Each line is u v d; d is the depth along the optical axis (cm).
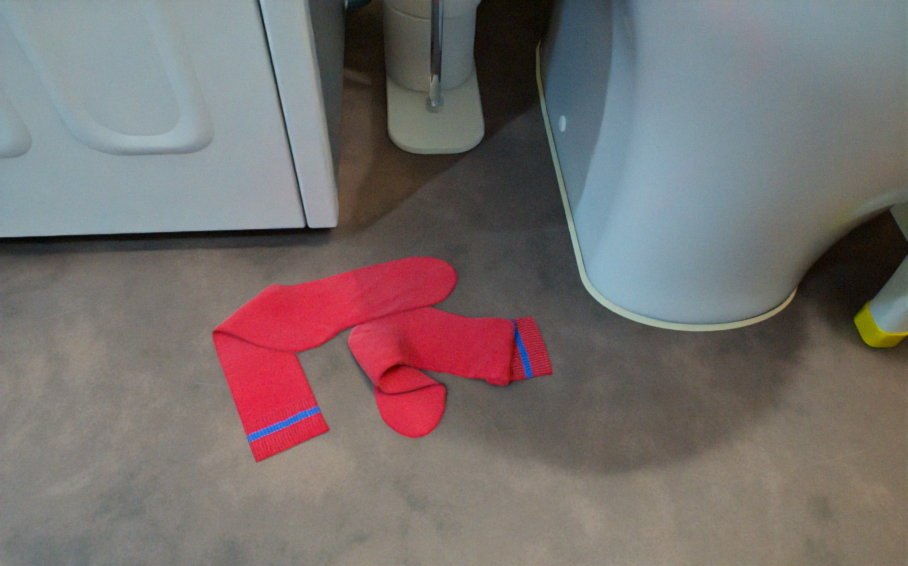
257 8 42.6
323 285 60.5
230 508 48.4
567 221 66.9
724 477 51.4
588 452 52.2
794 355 58.5
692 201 44.8
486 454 51.8
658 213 48.7
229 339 56.7
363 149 71.9
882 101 26.6
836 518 49.8
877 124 28.5
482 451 51.9
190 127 49.8
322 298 59.6
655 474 51.4
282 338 56.8
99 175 53.3
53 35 42.8
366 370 54.0
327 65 58.0
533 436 52.9
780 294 58.1
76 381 54.0
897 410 55.6
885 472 52.2
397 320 58.4
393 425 52.7
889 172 32.9
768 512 49.9
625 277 57.0
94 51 44.0
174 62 45.0
